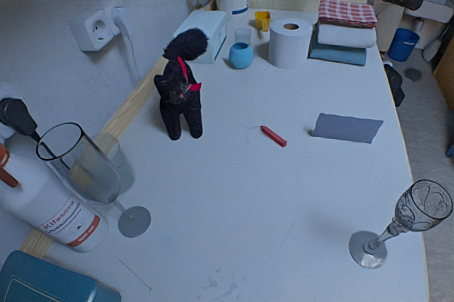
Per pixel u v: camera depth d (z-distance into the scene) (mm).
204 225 393
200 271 348
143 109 585
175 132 508
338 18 602
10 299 241
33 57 357
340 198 410
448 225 1215
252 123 535
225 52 735
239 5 838
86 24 403
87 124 508
